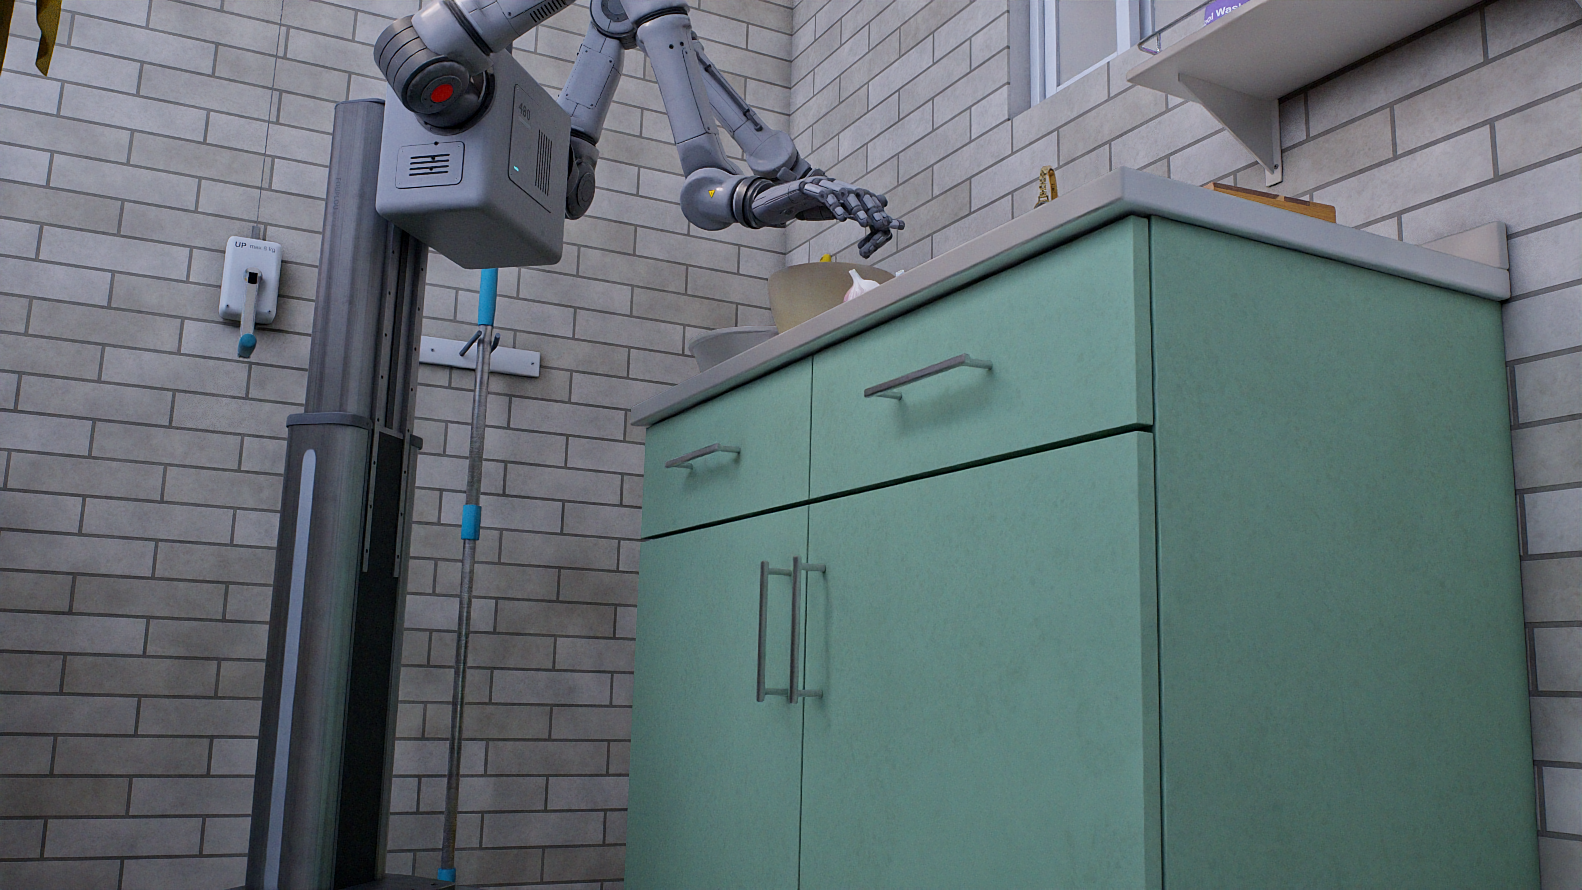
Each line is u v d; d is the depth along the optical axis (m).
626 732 2.455
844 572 1.417
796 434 1.558
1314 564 1.090
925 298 1.319
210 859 2.096
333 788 1.647
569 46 2.613
